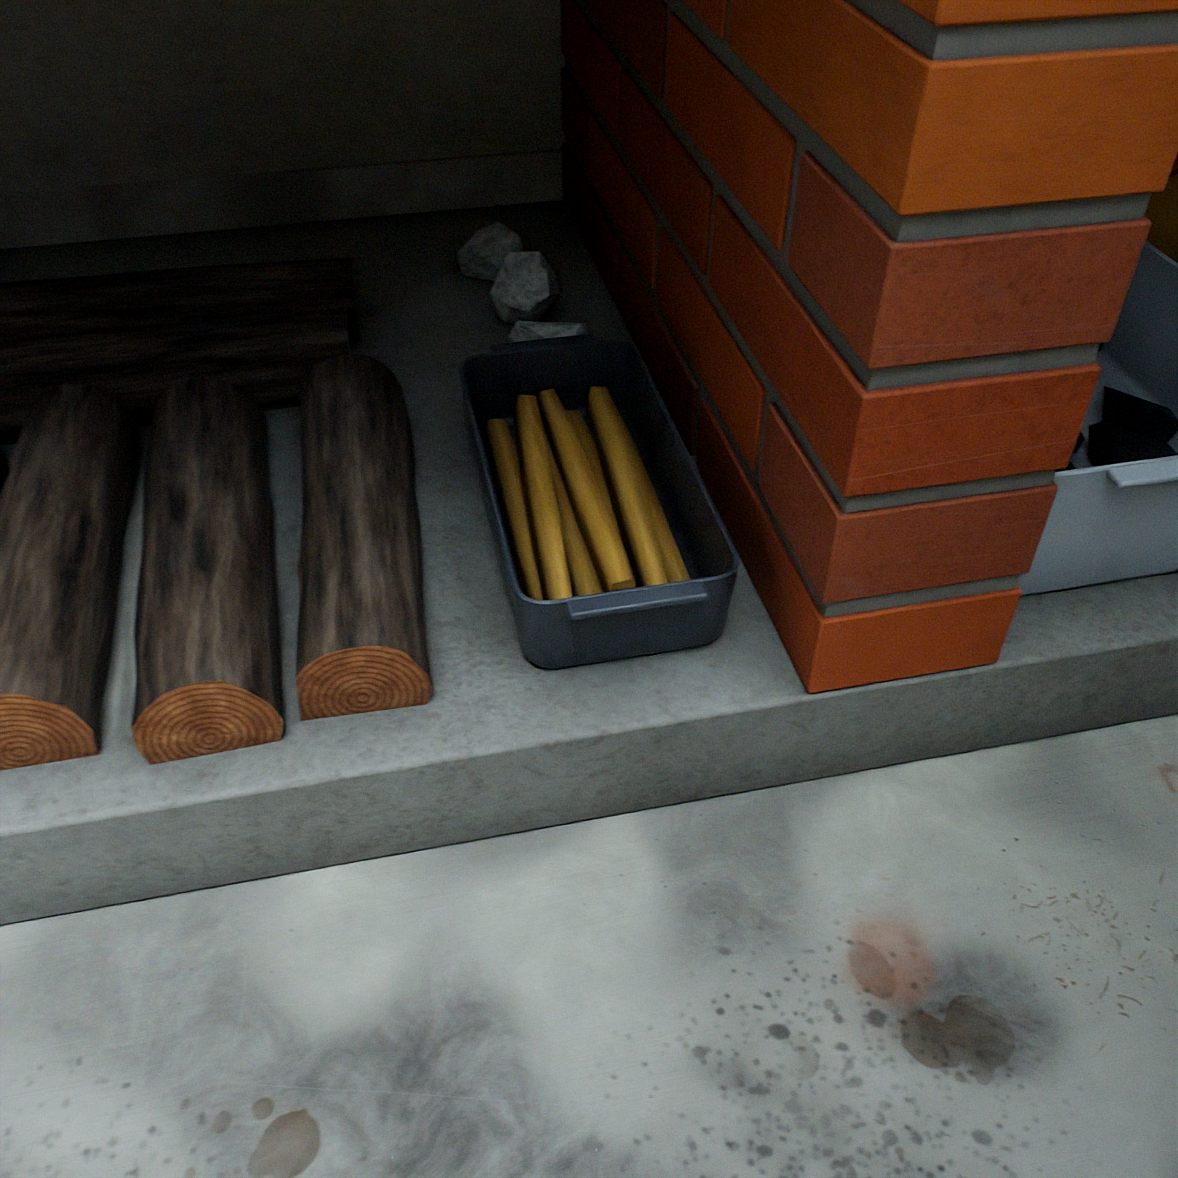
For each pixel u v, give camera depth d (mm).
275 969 593
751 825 663
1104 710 705
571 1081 549
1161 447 759
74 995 582
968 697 664
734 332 674
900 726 669
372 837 629
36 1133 530
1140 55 419
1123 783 687
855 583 579
